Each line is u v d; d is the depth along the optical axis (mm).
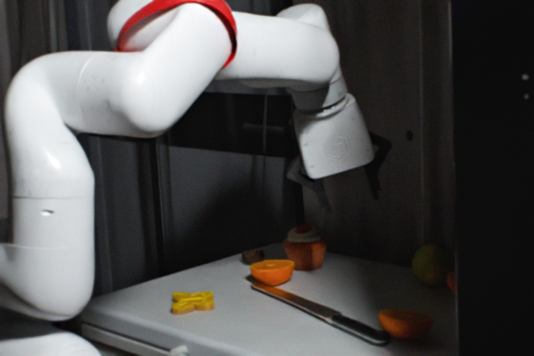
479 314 939
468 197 925
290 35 1235
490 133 898
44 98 1033
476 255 930
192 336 1450
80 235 1013
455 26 904
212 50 1061
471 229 929
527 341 907
